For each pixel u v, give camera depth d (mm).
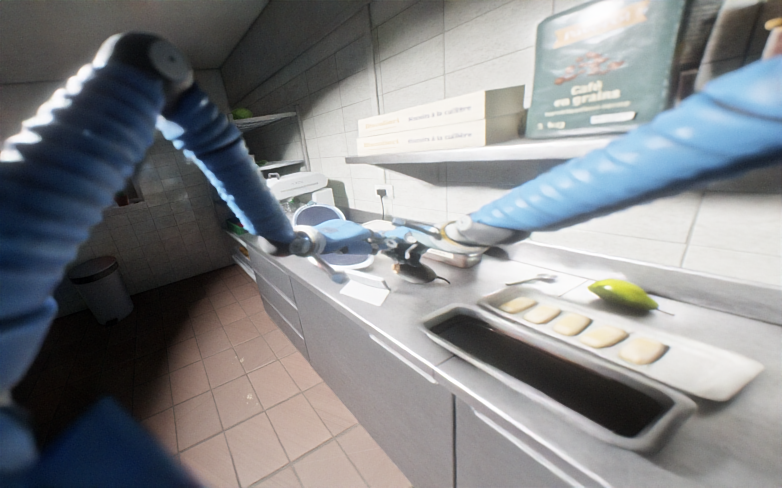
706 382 361
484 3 612
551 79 399
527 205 314
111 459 113
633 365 389
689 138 195
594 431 324
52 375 1492
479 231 384
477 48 651
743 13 375
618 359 401
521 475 397
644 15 313
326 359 947
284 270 963
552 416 357
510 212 334
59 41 1327
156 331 1727
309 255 481
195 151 318
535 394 361
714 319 454
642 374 389
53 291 2079
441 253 769
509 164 674
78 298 2154
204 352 1460
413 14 751
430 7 709
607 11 335
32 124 186
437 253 781
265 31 1417
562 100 395
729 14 383
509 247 728
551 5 526
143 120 224
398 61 836
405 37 792
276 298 1251
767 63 170
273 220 391
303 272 876
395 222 461
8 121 1763
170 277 2385
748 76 171
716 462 289
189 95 269
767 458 285
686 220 473
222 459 928
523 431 350
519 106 488
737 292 447
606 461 305
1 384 159
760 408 327
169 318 1847
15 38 1234
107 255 2160
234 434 1004
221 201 2234
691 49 307
